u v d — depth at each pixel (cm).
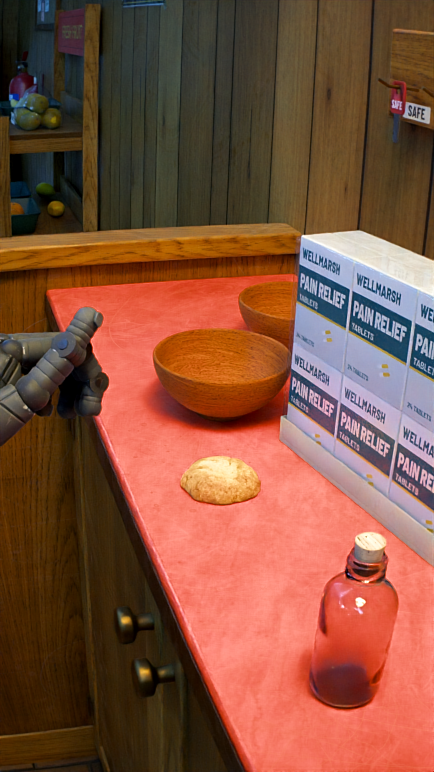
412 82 74.2
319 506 58.9
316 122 99.9
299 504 59.1
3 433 40.3
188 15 146.4
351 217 94.0
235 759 38.2
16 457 110.0
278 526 56.5
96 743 126.4
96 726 121.8
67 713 132.7
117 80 212.7
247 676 42.9
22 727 131.3
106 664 101.9
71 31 259.5
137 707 81.9
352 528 56.4
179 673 57.7
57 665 127.4
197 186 151.2
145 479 61.6
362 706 40.7
